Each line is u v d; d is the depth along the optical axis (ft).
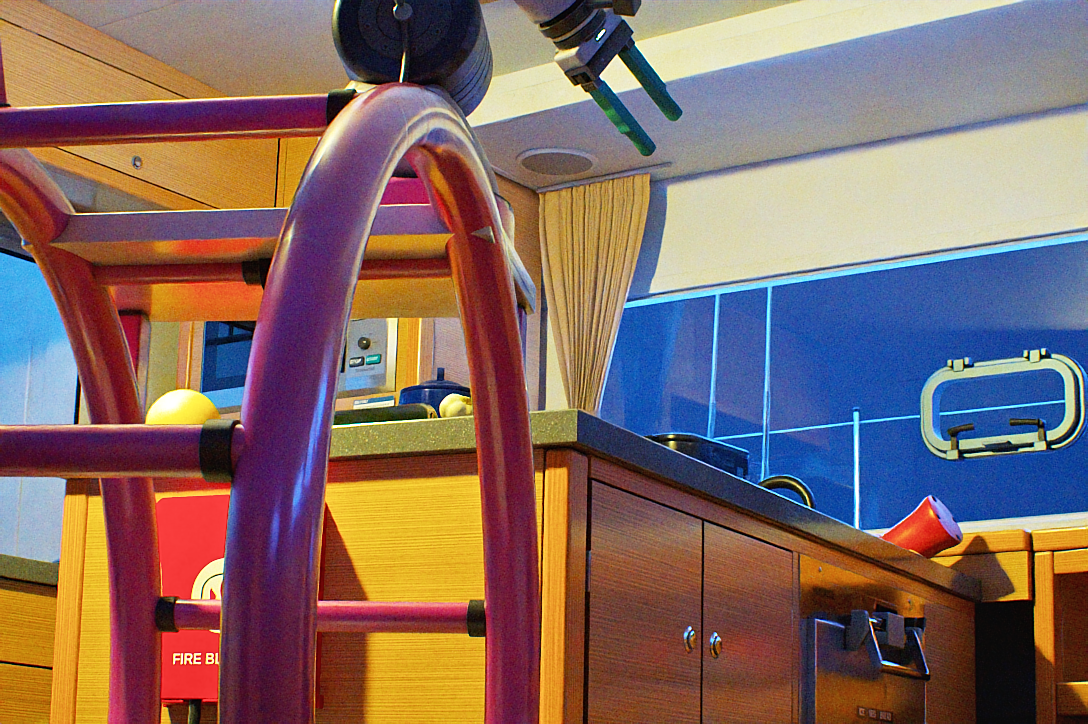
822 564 8.283
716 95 12.091
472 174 4.793
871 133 12.664
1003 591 10.205
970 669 10.123
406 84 4.244
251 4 11.984
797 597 8.009
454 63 5.429
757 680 7.560
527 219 13.847
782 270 12.968
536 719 5.630
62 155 12.027
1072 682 9.976
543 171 13.464
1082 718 11.246
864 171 12.799
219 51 12.676
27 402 14.625
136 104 4.261
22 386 14.670
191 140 4.263
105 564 6.998
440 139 4.419
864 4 11.338
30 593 10.323
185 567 6.671
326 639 6.566
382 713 6.421
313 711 3.232
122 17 12.220
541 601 6.293
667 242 13.540
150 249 5.205
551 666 6.214
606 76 12.125
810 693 8.001
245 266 5.297
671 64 11.852
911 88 11.883
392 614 5.723
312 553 3.263
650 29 12.087
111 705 5.774
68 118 4.266
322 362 3.392
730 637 7.363
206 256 5.260
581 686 6.283
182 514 6.723
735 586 7.447
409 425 6.567
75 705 6.926
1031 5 10.628
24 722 10.175
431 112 4.258
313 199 3.622
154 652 5.806
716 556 7.313
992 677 11.472
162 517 6.754
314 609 3.256
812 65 11.577
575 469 6.372
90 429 3.372
